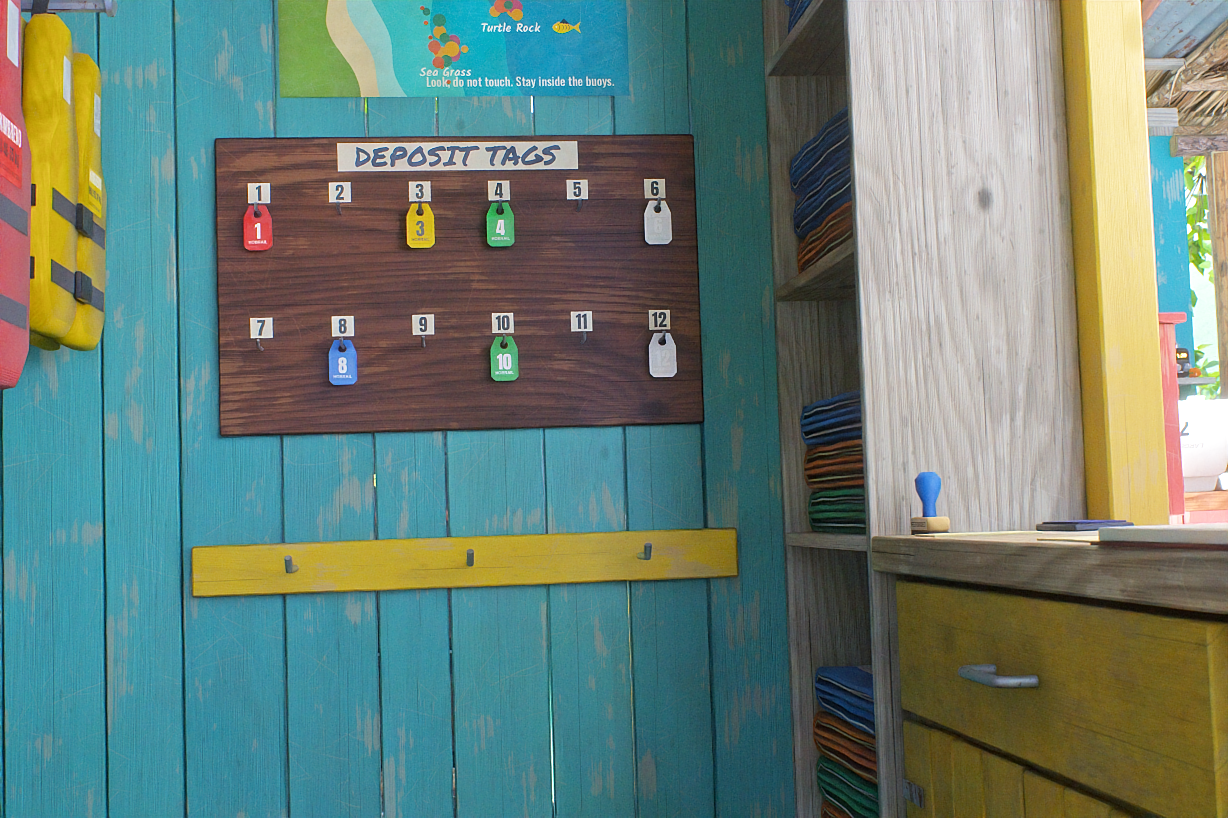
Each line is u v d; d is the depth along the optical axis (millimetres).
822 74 2273
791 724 2226
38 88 1858
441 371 2201
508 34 2258
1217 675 1002
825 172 2004
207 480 2173
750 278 2272
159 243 2189
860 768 1922
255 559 2152
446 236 2215
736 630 2234
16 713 2125
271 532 2177
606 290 2233
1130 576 1106
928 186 1820
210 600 2162
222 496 2173
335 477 2192
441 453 2209
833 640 2227
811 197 2120
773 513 2251
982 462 1803
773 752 2227
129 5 2208
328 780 2162
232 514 2173
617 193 2244
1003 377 1813
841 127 1934
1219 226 5625
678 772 2212
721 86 2287
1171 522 3384
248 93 2216
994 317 1817
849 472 1994
